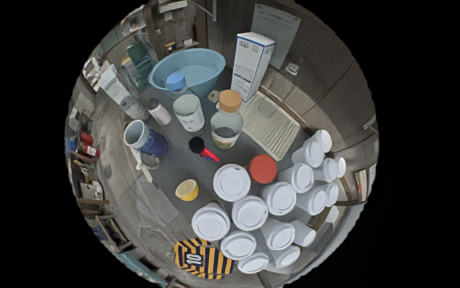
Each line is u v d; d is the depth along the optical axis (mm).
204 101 386
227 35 297
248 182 199
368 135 92
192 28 1175
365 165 121
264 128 350
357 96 97
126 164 1047
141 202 908
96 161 993
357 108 117
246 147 328
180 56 384
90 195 535
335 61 107
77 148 550
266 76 341
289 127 356
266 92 397
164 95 397
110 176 960
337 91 163
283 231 159
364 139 119
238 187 199
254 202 185
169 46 1087
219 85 420
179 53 370
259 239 228
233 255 145
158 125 346
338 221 718
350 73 81
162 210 905
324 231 431
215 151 321
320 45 112
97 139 1134
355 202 168
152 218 856
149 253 638
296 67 229
